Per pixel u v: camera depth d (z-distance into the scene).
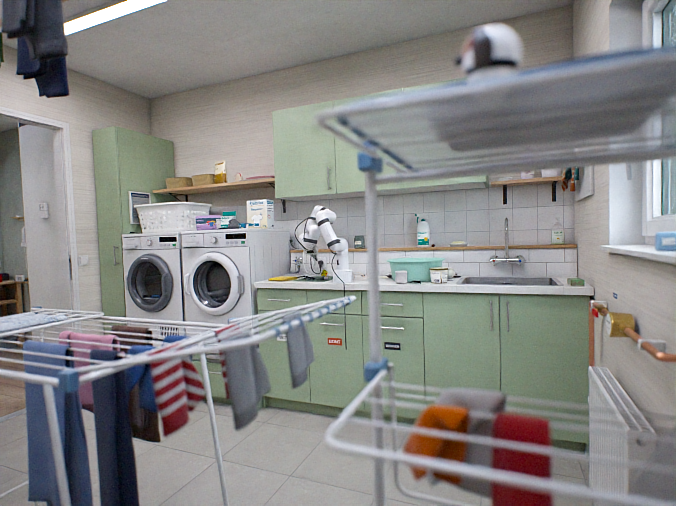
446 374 2.276
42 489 1.140
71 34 2.636
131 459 1.031
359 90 3.032
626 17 1.597
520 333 2.115
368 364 0.791
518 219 2.650
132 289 3.133
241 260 2.764
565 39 2.496
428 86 2.507
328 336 2.553
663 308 1.096
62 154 3.110
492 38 0.459
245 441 2.340
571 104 0.517
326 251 3.048
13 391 3.277
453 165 0.888
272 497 1.823
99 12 2.334
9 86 2.763
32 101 2.897
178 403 0.844
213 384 2.842
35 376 0.861
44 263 3.401
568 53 2.494
